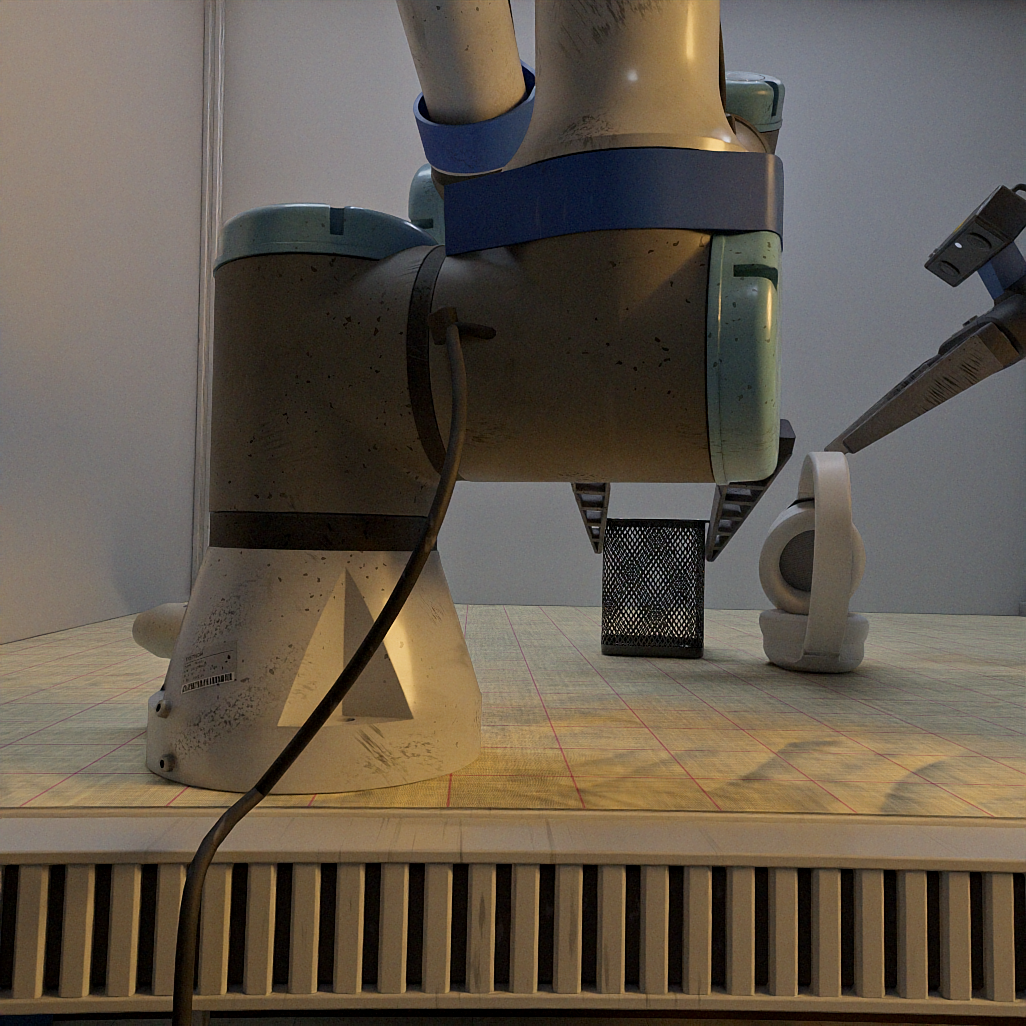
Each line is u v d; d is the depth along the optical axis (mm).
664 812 299
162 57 993
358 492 331
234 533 335
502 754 367
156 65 975
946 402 1182
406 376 316
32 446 718
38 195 722
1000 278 660
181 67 1055
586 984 271
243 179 1154
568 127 299
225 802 296
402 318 316
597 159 290
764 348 281
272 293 331
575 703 483
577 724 429
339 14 1164
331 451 328
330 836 274
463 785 321
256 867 263
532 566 1155
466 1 402
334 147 1159
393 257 335
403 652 328
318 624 319
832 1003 268
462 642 363
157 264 983
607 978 266
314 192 1157
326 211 331
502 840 273
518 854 265
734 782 334
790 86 1184
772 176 297
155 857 261
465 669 355
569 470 325
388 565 336
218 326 349
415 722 322
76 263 789
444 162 452
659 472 317
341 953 263
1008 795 328
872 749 394
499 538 1155
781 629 618
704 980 267
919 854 272
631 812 298
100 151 836
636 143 288
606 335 294
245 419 334
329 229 330
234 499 335
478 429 317
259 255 333
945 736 425
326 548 328
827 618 554
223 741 309
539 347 300
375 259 336
